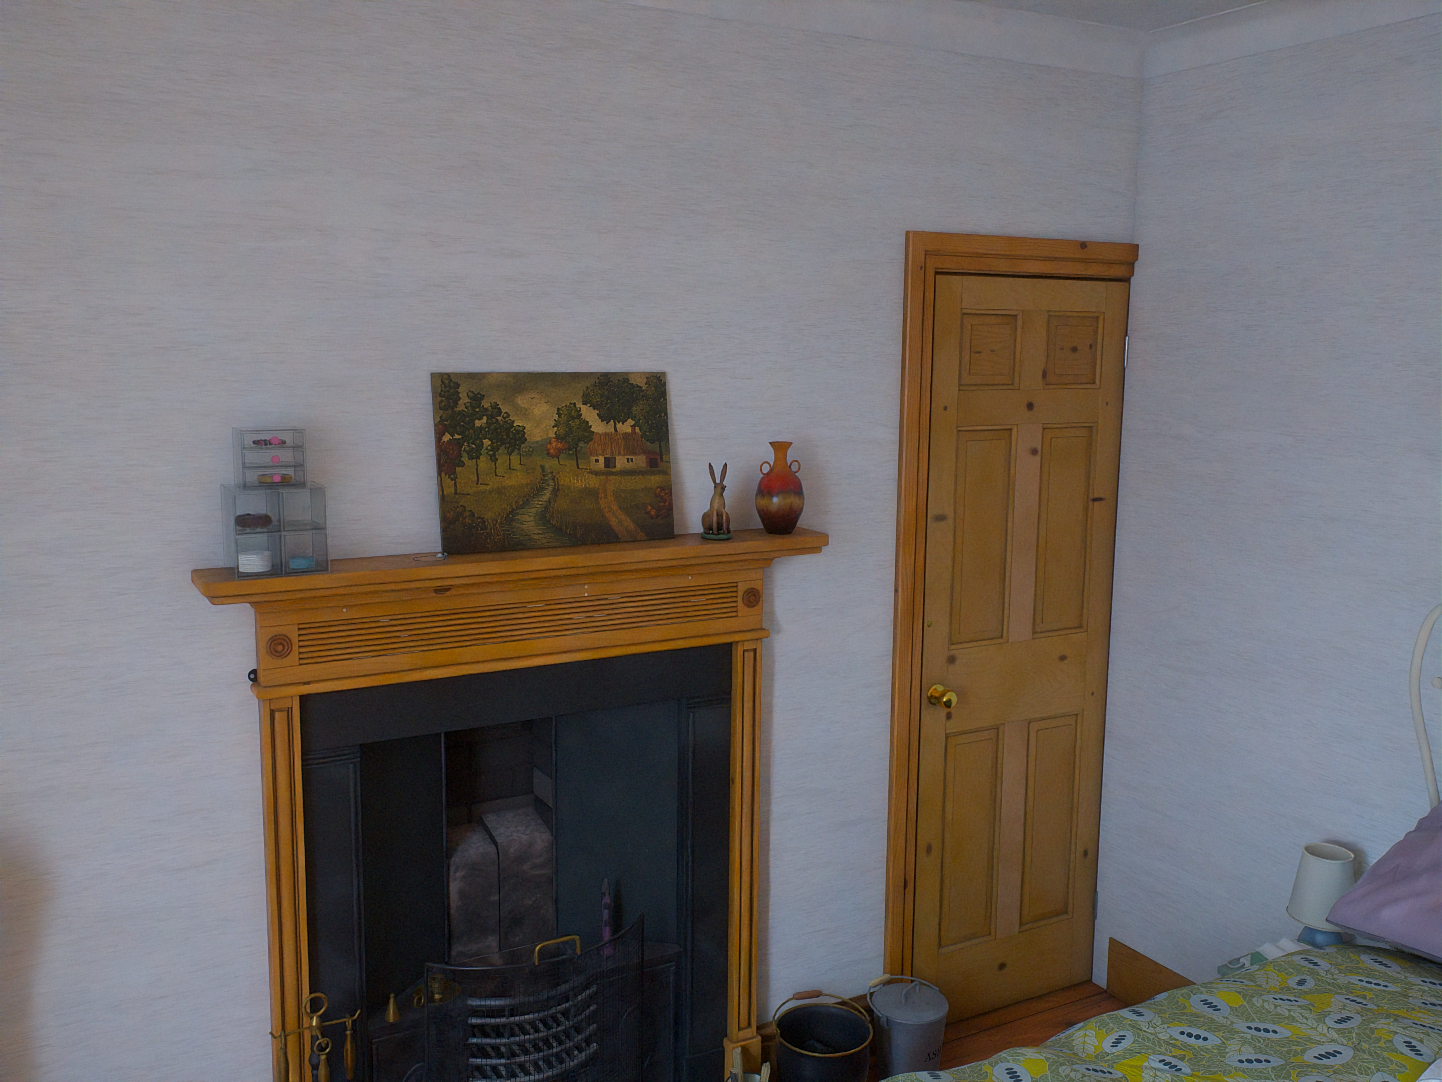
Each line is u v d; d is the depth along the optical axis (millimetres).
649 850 3031
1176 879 3459
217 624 2433
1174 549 3391
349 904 2613
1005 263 3232
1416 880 2362
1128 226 3433
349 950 2626
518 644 2683
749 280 2893
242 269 2371
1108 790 3653
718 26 2772
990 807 3482
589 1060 2793
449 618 2605
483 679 2685
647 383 2789
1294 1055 2006
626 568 2675
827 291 2998
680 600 2862
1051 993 3689
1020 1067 2014
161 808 2429
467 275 2577
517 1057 2812
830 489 3077
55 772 2332
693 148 2782
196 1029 2516
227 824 2492
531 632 2697
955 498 3276
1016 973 3604
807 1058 2985
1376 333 2865
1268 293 3097
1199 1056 2018
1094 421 3469
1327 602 3012
